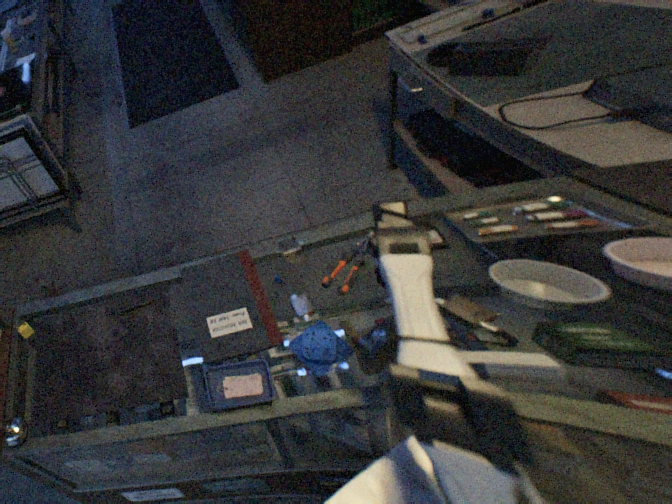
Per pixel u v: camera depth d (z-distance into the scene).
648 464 1.164
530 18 1.623
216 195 2.739
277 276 1.272
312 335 1.116
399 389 0.684
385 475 0.950
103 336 1.440
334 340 1.085
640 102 1.313
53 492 2.091
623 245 1.027
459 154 1.823
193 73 3.574
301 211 2.413
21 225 3.383
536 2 1.644
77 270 2.867
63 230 3.147
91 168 3.424
